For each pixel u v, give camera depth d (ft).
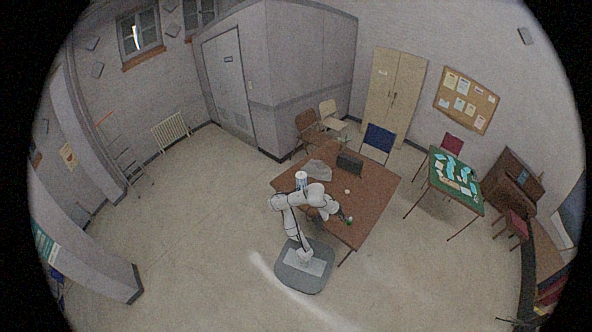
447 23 3.386
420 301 3.631
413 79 6.147
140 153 7.829
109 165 5.212
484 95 4.308
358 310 3.800
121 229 4.823
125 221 5.226
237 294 4.102
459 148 5.899
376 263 4.865
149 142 8.209
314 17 4.647
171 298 3.452
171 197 6.677
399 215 6.159
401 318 3.363
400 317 3.397
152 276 3.800
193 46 7.081
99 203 5.150
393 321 3.349
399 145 9.056
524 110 2.357
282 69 5.316
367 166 4.760
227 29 4.522
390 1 4.469
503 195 4.916
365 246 5.340
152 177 7.687
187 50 7.054
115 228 4.736
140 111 6.569
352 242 3.167
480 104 4.790
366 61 8.277
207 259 4.821
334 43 6.501
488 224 5.125
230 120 9.457
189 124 10.587
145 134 7.666
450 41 4.029
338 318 3.669
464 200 3.730
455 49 4.129
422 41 5.190
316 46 5.814
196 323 3.078
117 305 2.003
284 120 6.963
